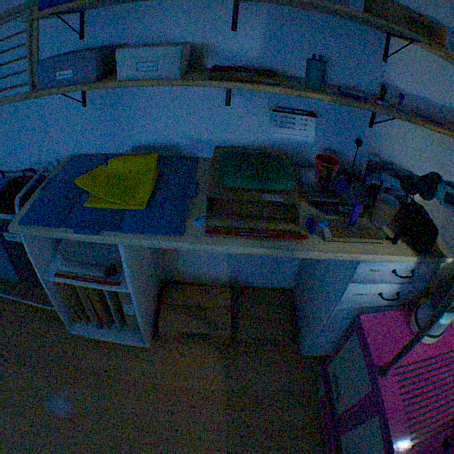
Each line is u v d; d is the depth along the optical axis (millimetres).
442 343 920
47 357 1358
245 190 1057
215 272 1863
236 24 984
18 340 1388
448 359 854
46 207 998
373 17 688
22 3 774
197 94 1196
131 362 1447
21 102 1153
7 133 1256
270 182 1040
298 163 1396
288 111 1231
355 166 1387
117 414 1193
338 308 1155
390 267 998
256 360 1531
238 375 1453
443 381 779
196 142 1343
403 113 936
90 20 936
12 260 1404
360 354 986
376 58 1025
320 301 1341
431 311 902
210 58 1091
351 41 993
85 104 1196
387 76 1072
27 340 1407
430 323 644
